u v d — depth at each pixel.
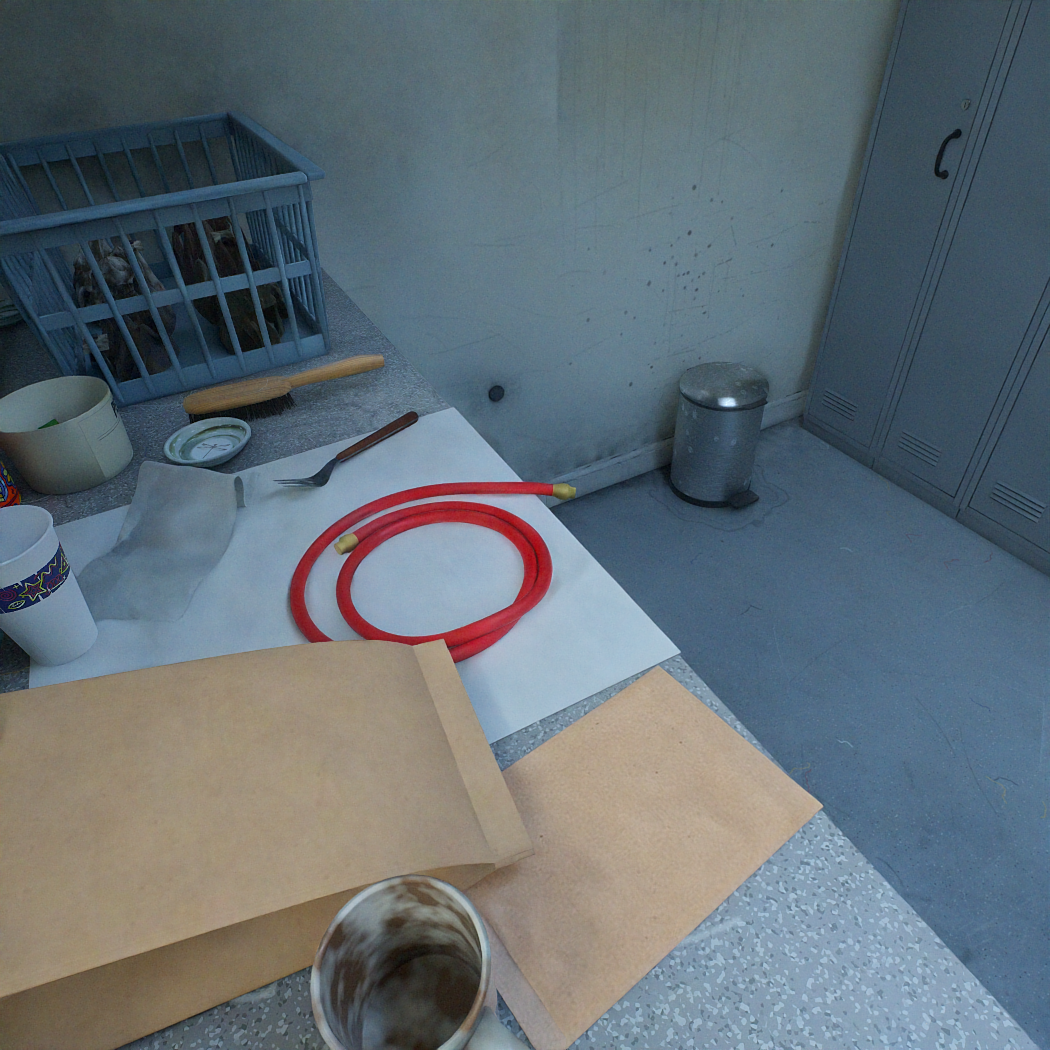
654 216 1.783
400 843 0.393
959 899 1.253
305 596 0.629
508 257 1.658
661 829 0.447
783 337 2.260
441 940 0.380
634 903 0.414
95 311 0.836
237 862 0.363
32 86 1.114
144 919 0.336
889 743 1.498
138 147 1.179
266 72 1.245
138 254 1.089
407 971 0.388
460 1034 0.290
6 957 0.315
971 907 1.242
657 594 1.872
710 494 2.110
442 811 0.421
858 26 1.753
